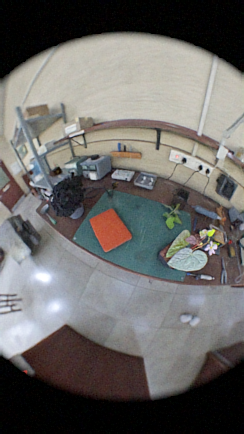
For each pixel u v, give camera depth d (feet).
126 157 2.180
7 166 3.036
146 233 1.361
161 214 1.557
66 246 4.029
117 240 1.253
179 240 0.846
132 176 2.189
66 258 3.646
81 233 1.369
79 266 3.485
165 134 1.299
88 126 1.288
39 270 2.923
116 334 1.457
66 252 3.835
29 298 1.607
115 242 1.236
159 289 2.842
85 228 1.423
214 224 1.380
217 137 0.663
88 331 1.415
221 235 0.913
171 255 0.849
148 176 2.246
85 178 2.364
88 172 2.121
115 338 1.299
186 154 1.395
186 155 1.373
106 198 1.805
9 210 5.038
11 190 4.773
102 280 3.181
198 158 1.352
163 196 1.836
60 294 2.426
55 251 3.791
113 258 1.154
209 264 0.931
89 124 1.268
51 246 3.934
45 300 1.943
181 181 2.125
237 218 1.104
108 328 1.661
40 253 3.562
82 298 2.536
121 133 1.633
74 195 1.097
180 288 2.691
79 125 1.071
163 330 1.427
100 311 2.228
